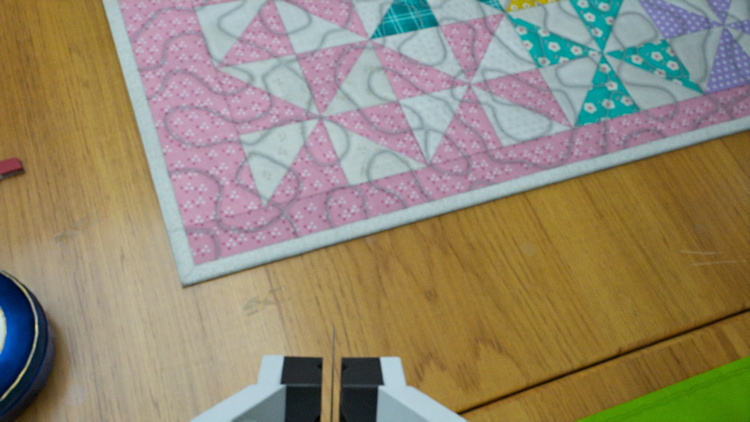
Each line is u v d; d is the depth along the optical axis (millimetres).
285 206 538
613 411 500
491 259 546
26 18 595
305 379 154
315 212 539
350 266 526
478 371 500
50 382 457
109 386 460
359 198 551
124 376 465
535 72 643
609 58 664
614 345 526
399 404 147
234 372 476
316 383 153
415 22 652
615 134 620
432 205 558
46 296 483
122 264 502
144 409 456
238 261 510
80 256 500
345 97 598
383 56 627
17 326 427
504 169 585
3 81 562
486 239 554
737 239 588
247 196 538
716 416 510
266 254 516
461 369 499
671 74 665
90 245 505
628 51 672
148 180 537
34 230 505
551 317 529
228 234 520
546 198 582
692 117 642
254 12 630
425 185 566
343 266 525
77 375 461
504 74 637
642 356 525
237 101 580
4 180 521
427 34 647
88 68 580
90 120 556
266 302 503
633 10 700
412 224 551
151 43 596
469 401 489
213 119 568
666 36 689
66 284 489
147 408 457
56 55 581
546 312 531
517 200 577
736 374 528
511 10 677
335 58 618
